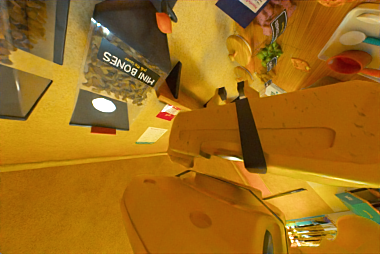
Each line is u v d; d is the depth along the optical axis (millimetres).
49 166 607
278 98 82
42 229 470
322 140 57
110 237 612
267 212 52
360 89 54
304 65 343
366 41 185
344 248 235
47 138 461
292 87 486
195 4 295
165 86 411
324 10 212
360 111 51
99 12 110
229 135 98
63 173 642
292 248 290
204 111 134
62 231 506
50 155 560
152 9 151
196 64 476
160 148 1228
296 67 375
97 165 808
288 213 2356
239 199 62
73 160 675
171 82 430
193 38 374
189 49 404
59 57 261
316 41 267
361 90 54
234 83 734
